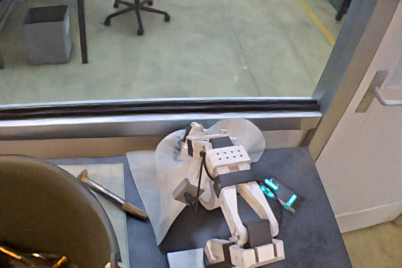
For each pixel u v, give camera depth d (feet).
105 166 2.381
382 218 5.377
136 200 2.240
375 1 1.868
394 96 2.795
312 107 2.671
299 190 2.440
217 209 2.268
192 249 2.057
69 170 2.317
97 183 2.195
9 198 1.517
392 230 5.518
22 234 1.724
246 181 1.404
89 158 2.411
